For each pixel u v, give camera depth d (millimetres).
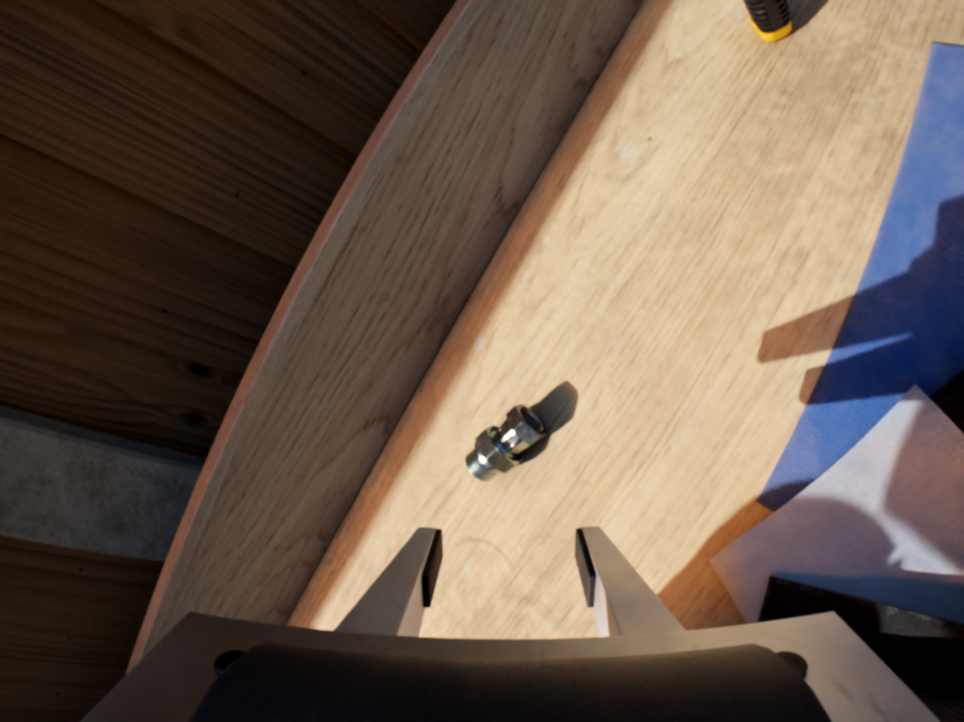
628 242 298
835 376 197
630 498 249
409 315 356
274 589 391
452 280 364
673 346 259
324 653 52
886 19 212
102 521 355
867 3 221
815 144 230
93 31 252
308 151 370
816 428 197
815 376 204
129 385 360
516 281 352
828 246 214
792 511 185
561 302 319
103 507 352
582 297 309
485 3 286
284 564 386
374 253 322
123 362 352
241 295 386
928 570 147
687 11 316
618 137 327
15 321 294
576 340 303
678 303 264
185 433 400
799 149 236
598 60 351
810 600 164
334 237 302
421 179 318
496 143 336
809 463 195
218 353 388
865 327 193
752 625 75
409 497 358
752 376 225
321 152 377
